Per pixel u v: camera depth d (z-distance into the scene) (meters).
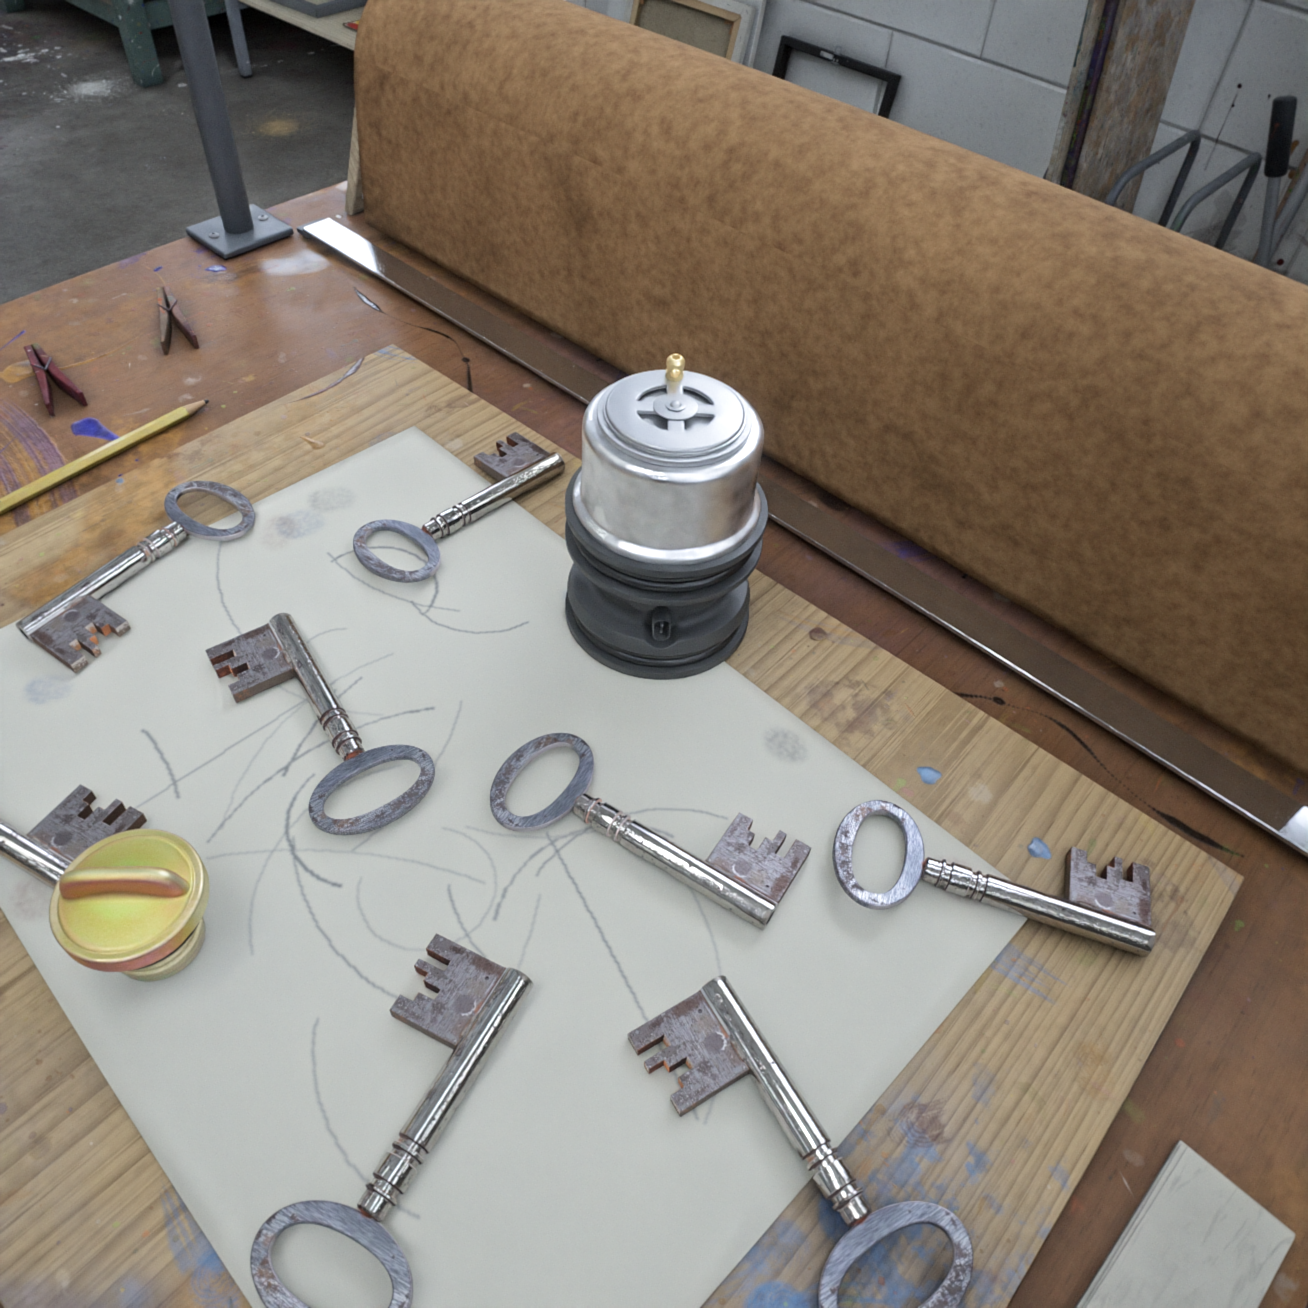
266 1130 0.333
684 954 0.384
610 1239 0.318
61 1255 0.305
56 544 0.512
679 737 0.451
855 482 0.555
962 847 0.421
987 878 0.399
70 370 0.633
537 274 0.651
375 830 0.412
